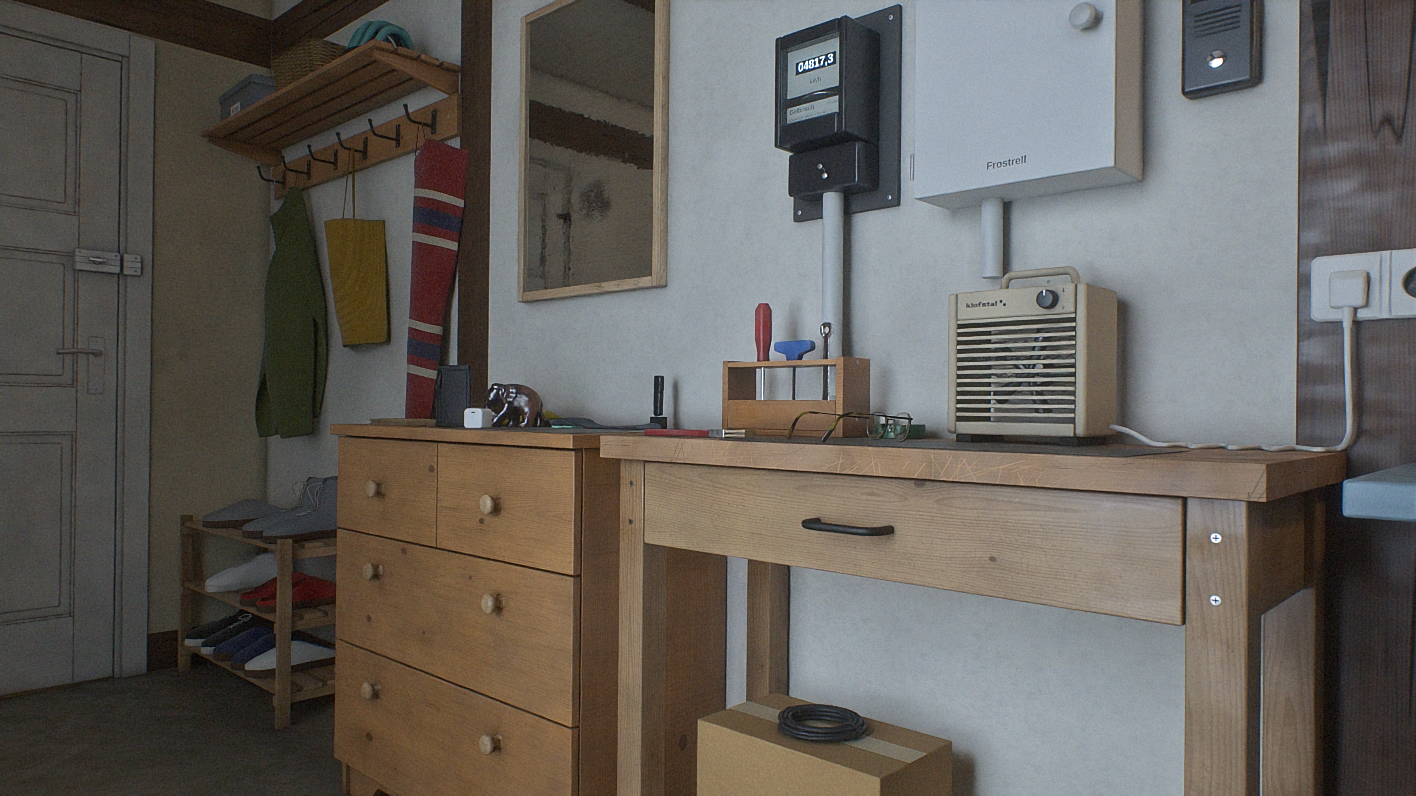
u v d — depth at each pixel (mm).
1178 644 1269
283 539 2570
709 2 1881
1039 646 1401
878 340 1600
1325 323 1156
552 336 2221
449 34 2548
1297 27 1181
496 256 2384
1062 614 1378
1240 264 1222
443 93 2565
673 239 1945
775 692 1692
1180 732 1266
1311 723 1110
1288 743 1126
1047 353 1247
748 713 1510
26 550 2841
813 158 1606
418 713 1880
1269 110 1201
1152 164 1298
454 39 2530
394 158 2738
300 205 3048
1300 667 1118
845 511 1191
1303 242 1172
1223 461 879
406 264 2693
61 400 2900
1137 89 1288
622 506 1482
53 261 2892
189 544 3105
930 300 1533
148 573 3079
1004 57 1332
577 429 1792
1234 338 1226
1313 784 1109
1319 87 1162
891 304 1583
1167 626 1279
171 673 3074
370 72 2507
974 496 1070
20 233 2821
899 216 1574
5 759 2322
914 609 1547
